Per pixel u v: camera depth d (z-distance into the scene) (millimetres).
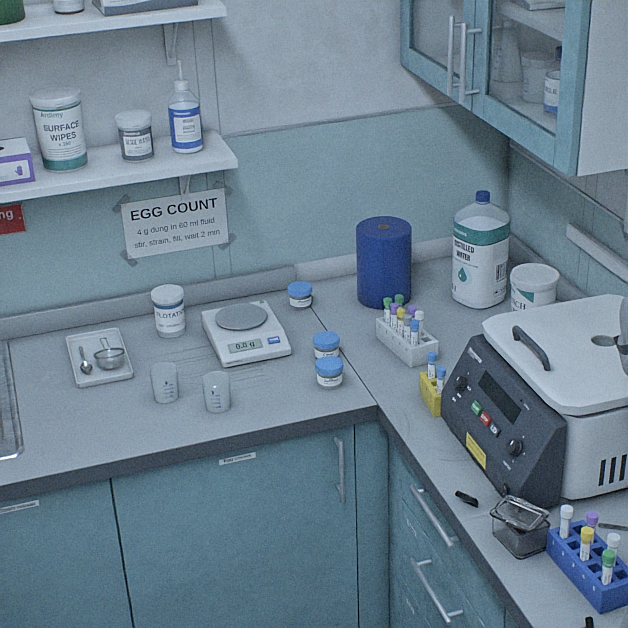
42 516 2261
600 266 2551
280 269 2822
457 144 2837
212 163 2412
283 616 2606
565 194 2648
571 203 2628
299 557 2537
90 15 2236
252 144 2658
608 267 2481
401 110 2740
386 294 2709
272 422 2309
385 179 2818
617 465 2005
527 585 1848
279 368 2502
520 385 2042
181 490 2343
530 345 2022
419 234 2927
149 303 2745
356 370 2481
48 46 2402
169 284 2653
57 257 2632
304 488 2447
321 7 2557
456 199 2913
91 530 2316
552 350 2065
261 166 2692
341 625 2682
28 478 2168
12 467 2202
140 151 2411
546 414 1954
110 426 2319
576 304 2227
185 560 2434
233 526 2433
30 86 2429
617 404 1937
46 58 2413
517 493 1970
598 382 1962
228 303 2793
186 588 2472
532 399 1999
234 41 2528
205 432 2286
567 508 1856
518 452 1978
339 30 2596
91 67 2452
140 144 2403
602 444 1968
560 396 1931
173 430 2297
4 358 2583
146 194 2630
